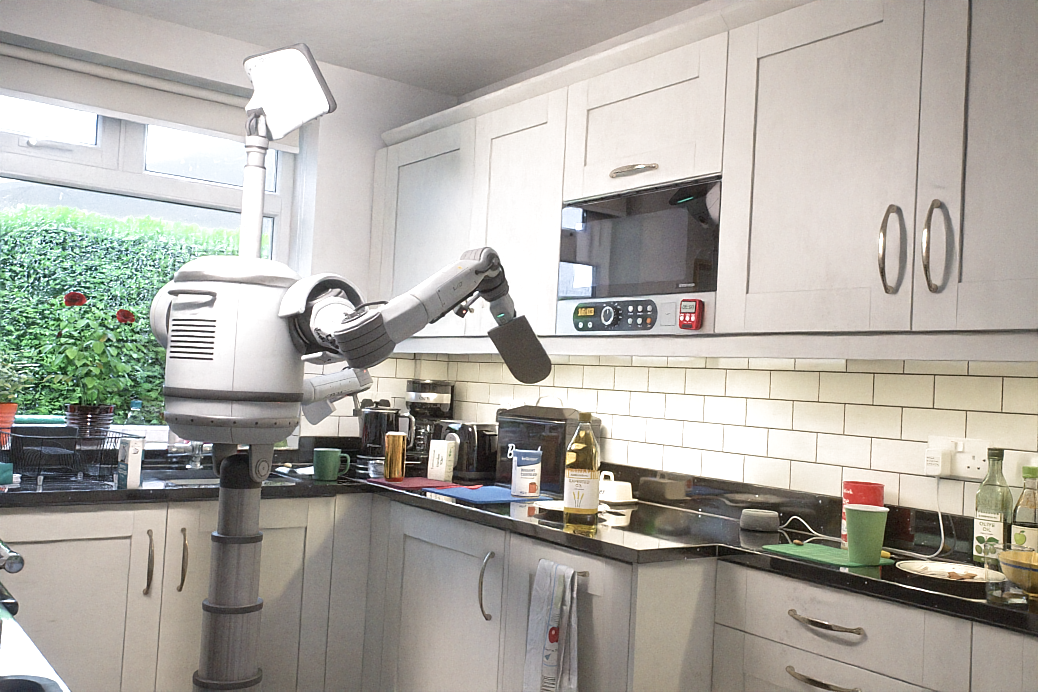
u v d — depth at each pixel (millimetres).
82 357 3143
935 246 1842
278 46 3463
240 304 2218
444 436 3371
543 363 2212
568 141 2765
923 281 1857
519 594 2417
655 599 2115
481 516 2529
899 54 1930
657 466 2893
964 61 1820
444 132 3320
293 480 3055
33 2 3035
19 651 1134
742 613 2157
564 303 2733
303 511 2926
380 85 3750
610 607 2147
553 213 2800
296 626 2923
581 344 2696
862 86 2002
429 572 2778
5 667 1074
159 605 2678
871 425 2326
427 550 2794
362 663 3046
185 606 2719
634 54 2542
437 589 2738
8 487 2525
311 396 2931
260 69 2455
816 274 2063
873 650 1894
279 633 2891
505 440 3162
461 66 3572
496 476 3186
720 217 2282
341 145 3653
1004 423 2072
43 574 2513
